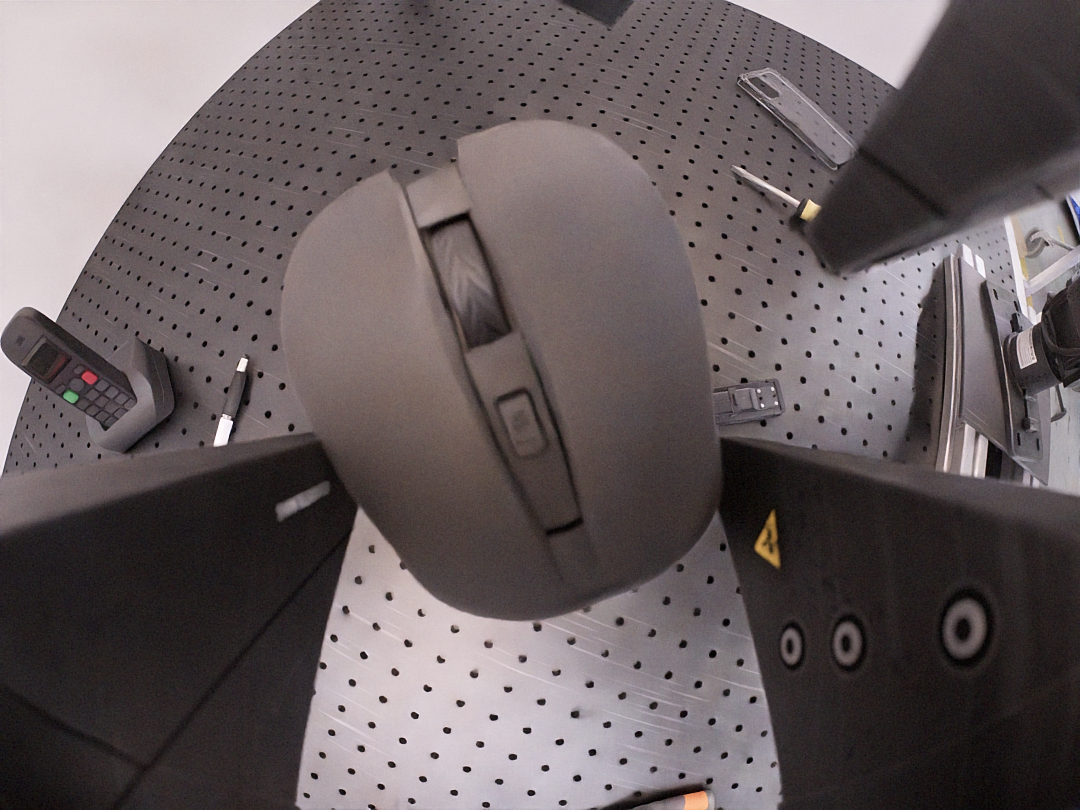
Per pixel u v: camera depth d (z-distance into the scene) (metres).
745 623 0.311
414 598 0.315
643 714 0.295
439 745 0.287
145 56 0.310
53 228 0.315
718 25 0.490
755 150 0.420
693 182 0.404
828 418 0.350
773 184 0.409
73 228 0.346
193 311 0.368
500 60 0.448
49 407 0.343
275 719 0.051
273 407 0.347
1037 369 0.266
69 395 0.255
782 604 0.066
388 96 0.433
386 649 0.305
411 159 0.407
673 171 0.407
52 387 0.239
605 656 0.309
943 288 0.388
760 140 0.425
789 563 0.066
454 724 0.292
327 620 0.075
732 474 0.091
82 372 0.254
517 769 0.283
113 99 0.306
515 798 0.277
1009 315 0.322
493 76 0.440
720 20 0.493
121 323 0.367
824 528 0.058
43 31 0.143
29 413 0.341
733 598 0.316
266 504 0.057
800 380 0.365
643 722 0.293
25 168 0.233
